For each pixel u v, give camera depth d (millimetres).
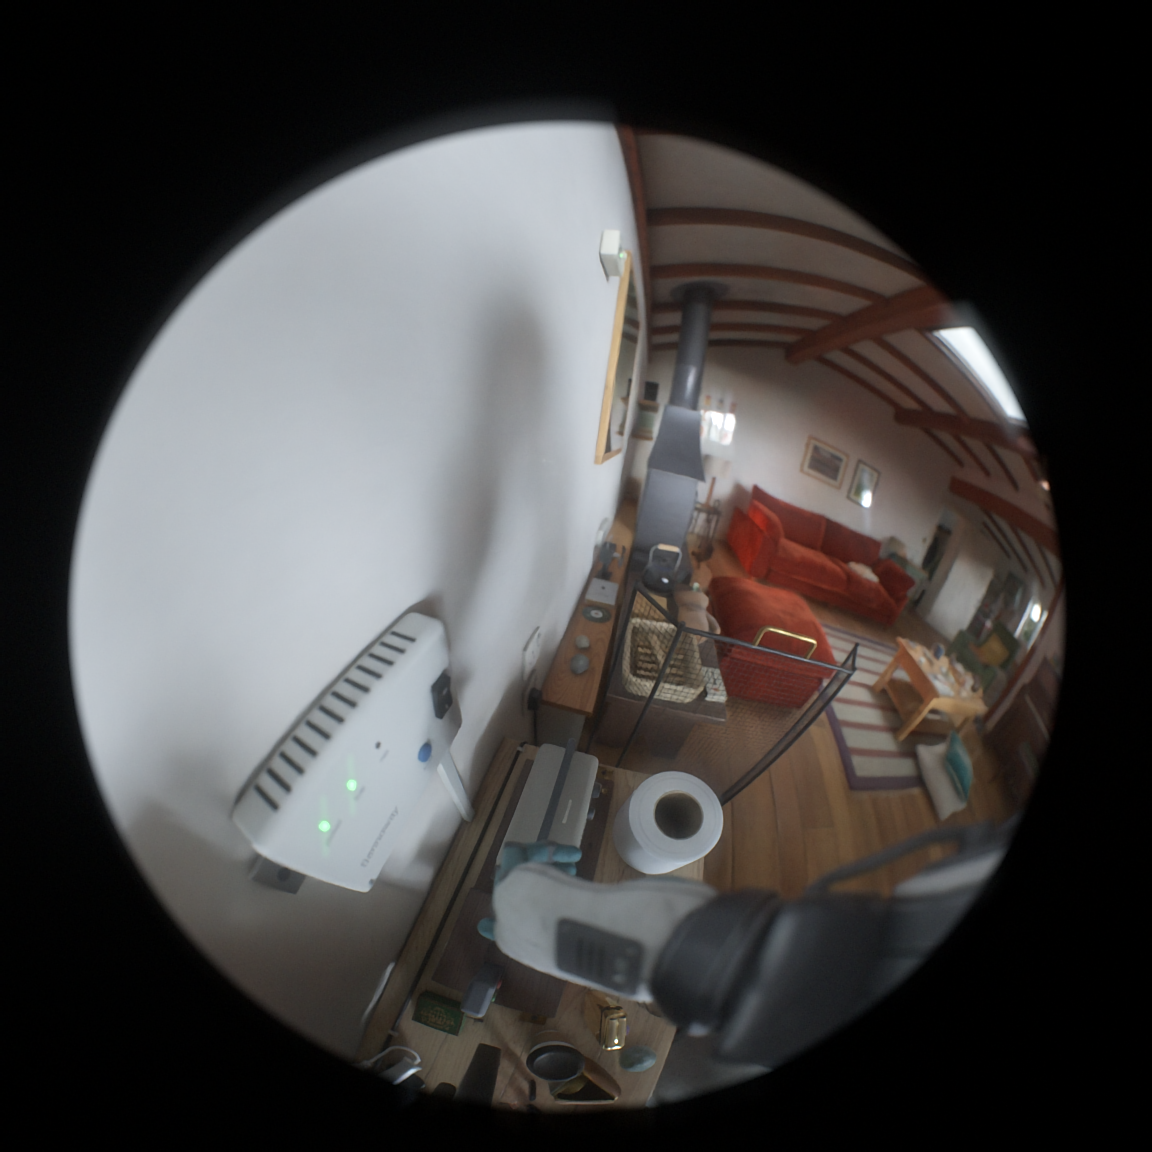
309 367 73
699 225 453
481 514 293
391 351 112
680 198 297
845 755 1070
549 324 277
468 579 304
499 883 113
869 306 554
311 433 93
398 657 170
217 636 71
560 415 437
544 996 181
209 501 55
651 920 72
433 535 224
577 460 639
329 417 98
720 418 2757
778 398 2388
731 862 740
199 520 53
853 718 1276
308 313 53
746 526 2678
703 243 590
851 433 2229
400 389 134
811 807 876
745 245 518
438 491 213
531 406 323
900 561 2616
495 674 457
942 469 1712
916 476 2029
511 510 365
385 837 157
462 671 339
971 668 1264
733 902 62
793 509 2600
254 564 86
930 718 1055
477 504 279
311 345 66
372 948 158
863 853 625
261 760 94
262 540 87
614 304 537
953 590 2303
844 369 1702
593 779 392
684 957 50
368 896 174
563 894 96
